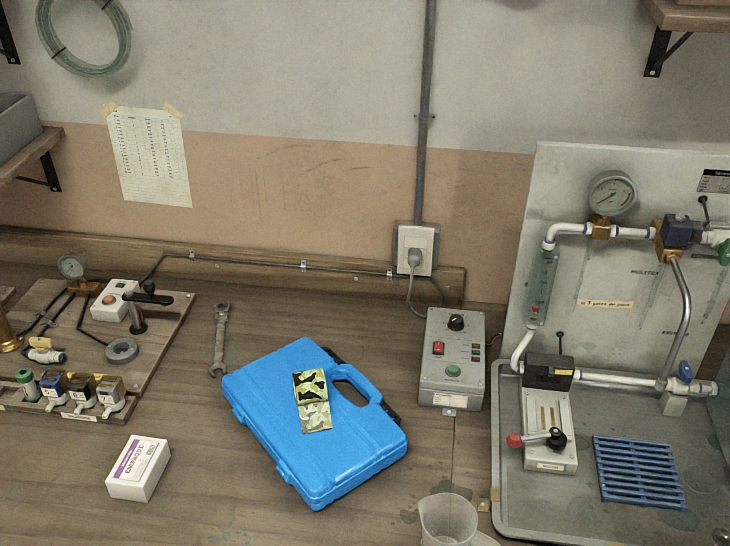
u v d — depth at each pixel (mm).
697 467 1042
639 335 1124
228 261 1385
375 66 1118
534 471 1035
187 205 1349
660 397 1159
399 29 1075
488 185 1220
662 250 927
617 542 909
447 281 1330
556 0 1013
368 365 1223
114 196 1365
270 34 1112
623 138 1128
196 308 1354
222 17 1107
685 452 1065
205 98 1201
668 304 1077
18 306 1335
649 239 973
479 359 1146
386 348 1259
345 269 1351
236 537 946
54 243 1428
